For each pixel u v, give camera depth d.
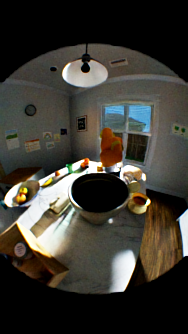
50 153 2.130
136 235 0.245
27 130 1.326
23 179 0.862
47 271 0.090
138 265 0.386
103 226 0.311
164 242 0.544
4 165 1.032
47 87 1.163
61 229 0.283
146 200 0.333
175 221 0.778
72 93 1.778
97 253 0.192
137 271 0.315
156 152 1.401
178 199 1.229
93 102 1.674
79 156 2.769
